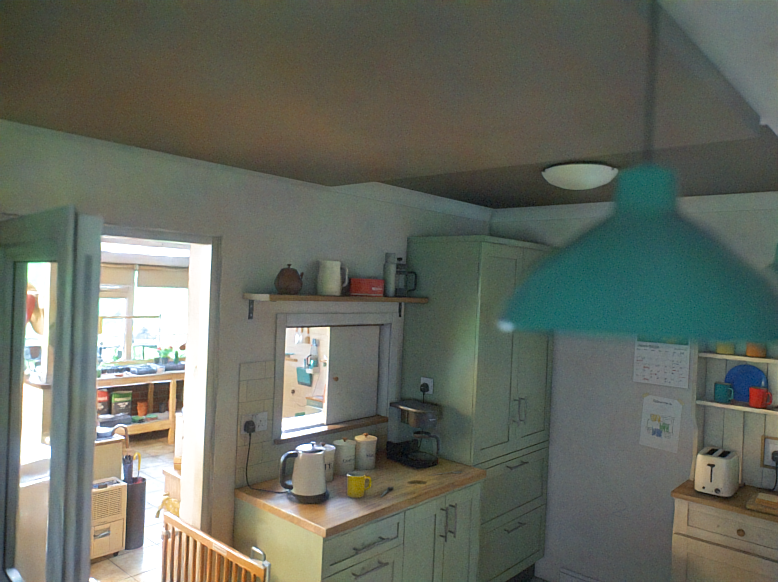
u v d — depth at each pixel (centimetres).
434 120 181.4
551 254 62.9
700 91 146.5
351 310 328.1
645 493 352.5
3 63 147.3
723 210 328.1
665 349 346.0
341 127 194.0
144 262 706.0
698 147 224.5
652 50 63.4
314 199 305.6
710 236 57.2
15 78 158.3
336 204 317.0
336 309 319.8
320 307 311.3
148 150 240.0
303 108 174.6
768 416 311.2
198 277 280.2
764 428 312.3
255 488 275.4
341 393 332.2
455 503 296.7
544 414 387.0
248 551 268.4
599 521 370.2
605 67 133.7
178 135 214.1
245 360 278.4
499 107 166.0
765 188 299.7
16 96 174.6
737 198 321.2
